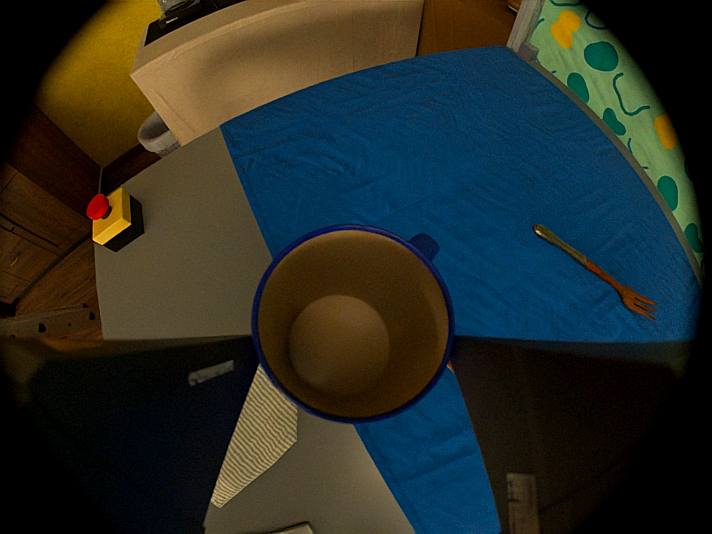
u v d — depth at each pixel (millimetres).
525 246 318
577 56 366
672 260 291
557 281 300
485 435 68
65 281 1218
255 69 852
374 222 340
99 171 1334
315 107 418
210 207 365
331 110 413
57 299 1183
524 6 368
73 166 1067
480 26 674
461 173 358
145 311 320
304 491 243
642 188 342
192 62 705
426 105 409
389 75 442
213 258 338
